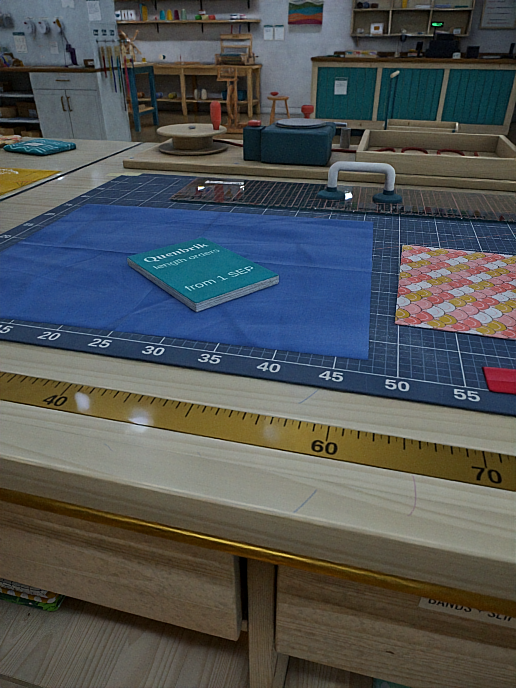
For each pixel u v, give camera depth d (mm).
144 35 8625
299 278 530
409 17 7555
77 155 1111
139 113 7043
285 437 324
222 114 8674
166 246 612
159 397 361
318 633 377
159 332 433
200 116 8454
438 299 484
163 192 829
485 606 247
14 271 547
